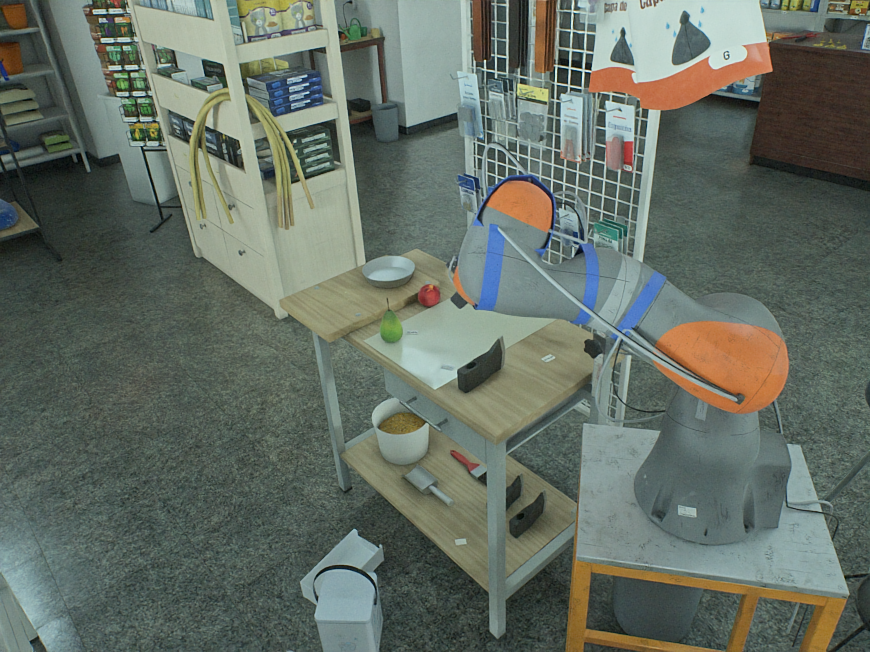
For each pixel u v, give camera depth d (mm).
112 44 4305
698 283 3801
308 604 2201
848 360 3136
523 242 1096
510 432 1622
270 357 3408
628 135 1835
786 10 6024
